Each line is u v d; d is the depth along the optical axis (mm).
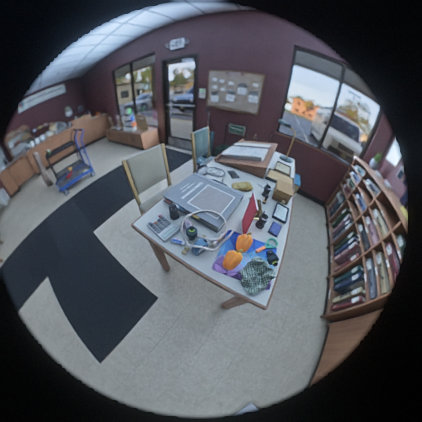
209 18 930
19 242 1143
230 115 2108
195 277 1257
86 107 4167
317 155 1669
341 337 498
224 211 760
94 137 3871
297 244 1520
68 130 2904
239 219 790
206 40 1284
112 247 1404
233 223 769
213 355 759
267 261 608
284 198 874
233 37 1098
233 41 1153
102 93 3251
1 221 1291
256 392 467
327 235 1608
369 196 989
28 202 1801
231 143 2458
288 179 1094
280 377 533
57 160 3030
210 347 811
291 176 1193
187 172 2495
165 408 365
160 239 679
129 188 2127
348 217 1233
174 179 2330
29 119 2189
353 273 798
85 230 1511
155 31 1340
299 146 1779
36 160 1662
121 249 1400
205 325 948
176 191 860
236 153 1225
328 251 1418
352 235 1044
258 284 507
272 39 884
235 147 1386
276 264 550
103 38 1094
